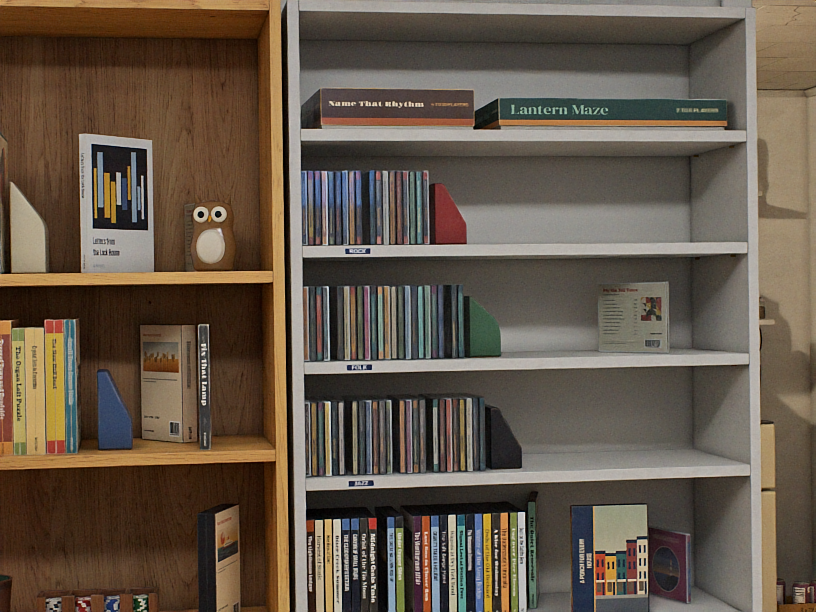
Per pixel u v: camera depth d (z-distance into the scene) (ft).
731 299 8.845
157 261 8.972
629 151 9.089
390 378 9.202
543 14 8.384
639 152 9.164
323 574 8.303
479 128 8.976
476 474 8.347
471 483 8.343
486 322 8.505
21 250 8.142
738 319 8.744
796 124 20.621
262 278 8.149
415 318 8.365
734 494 8.846
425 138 8.286
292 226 8.169
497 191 9.299
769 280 20.577
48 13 8.141
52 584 8.890
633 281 9.443
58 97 8.872
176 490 9.001
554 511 9.374
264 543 9.088
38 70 8.853
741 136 8.577
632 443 9.450
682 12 8.511
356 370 8.235
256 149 9.060
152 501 8.979
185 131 8.992
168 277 8.069
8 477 8.845
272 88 8.146
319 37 9.020
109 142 8.371
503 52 9.298
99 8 8.020
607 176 9.410
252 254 9.062
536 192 9.338
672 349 9.309
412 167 9.213
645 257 9.349
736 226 8.752
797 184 20.630
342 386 9.155
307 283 9.116
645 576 8.718
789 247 20.619
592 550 8.689
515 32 8.941
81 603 8.464
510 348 9.320
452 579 8.421
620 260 9.428
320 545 8.298
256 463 9.076
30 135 8.849
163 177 8.974
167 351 8.677
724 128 8.912
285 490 8.175
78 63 8.889
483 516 8.441
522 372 9.334
